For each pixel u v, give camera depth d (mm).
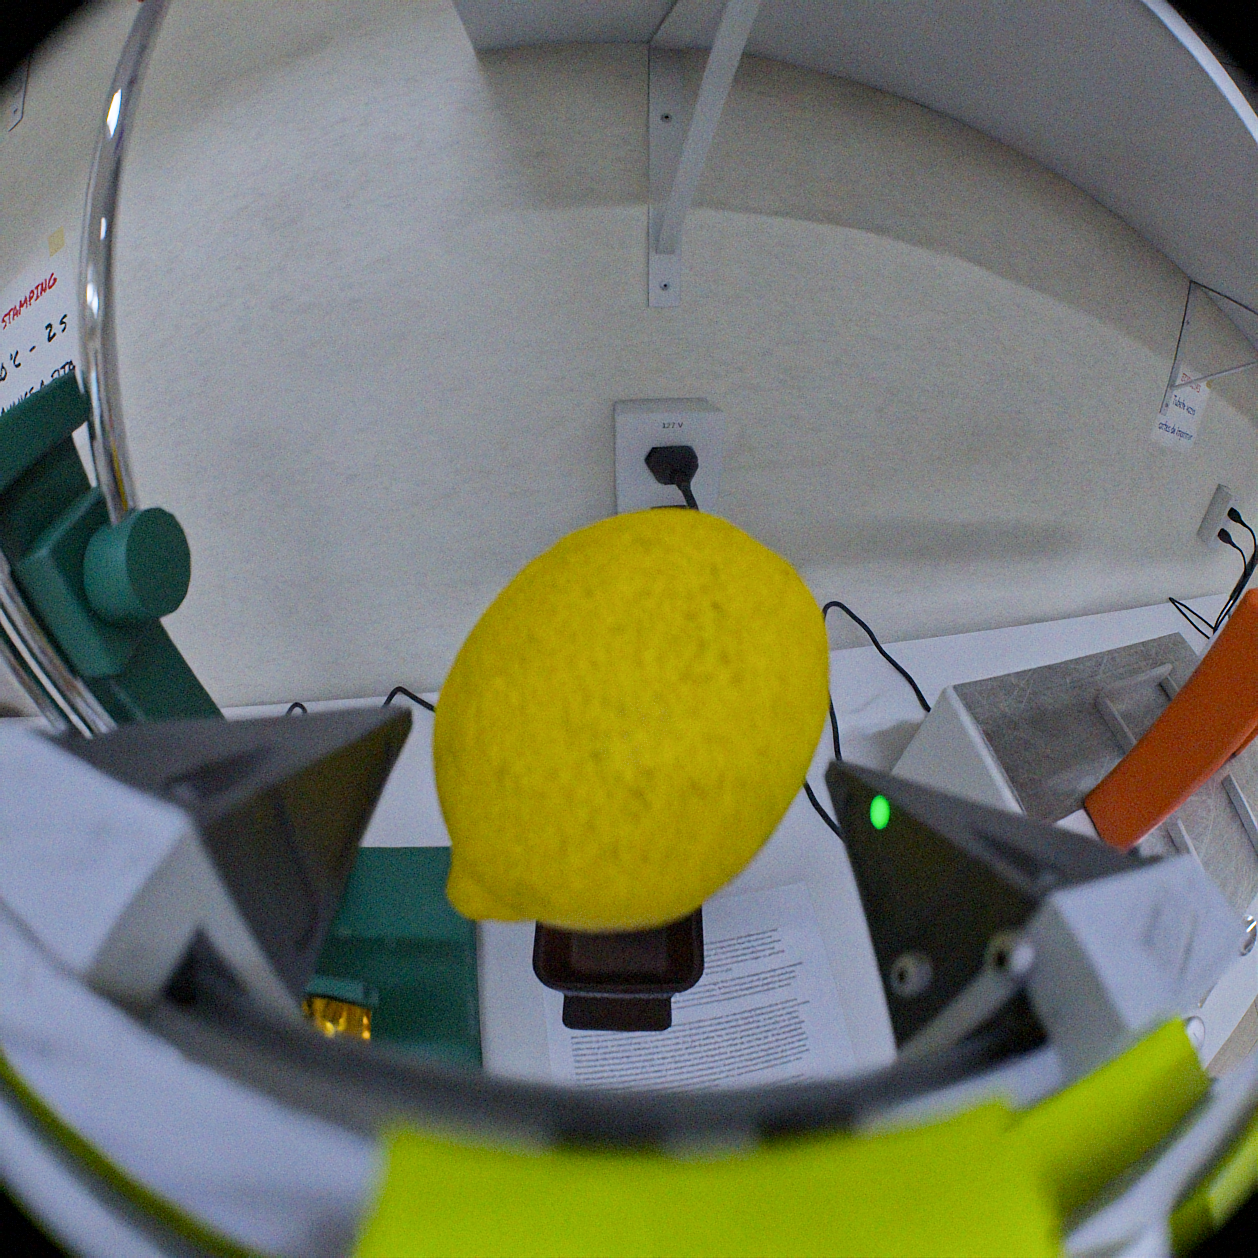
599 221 266
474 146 214
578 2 113
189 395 278
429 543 418
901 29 95
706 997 310
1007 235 262
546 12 121
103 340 87
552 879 76
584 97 200
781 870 383
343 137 186
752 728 75
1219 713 130
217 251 211
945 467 426
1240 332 260
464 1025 272
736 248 286
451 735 84
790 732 80
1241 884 146
